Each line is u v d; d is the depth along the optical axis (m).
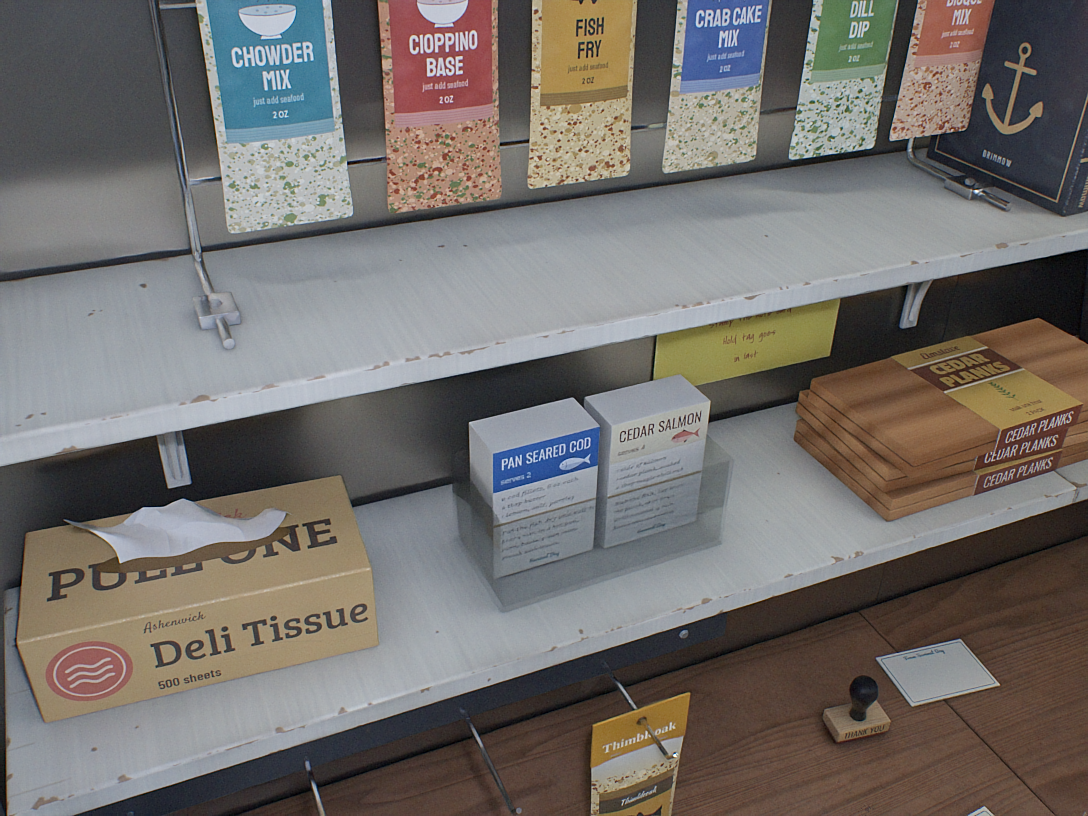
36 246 0.696
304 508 0.780
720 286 0.709
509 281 0.709
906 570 1.305
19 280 0.695
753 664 1.220
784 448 0.991
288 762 0.727
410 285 0.700
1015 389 0.954
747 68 0.719
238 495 0.791
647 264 0.736
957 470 0.919
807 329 1.019
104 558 0.729
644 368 0.965
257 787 1.036
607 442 0.806
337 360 0.615
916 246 0.772
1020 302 1.133
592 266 0.731
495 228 0.783
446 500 0.914
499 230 0.780
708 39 0.695
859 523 0.899
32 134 0.661
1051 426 0.932
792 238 0.779
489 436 0.777
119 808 0.685
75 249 0.707
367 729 0.742
